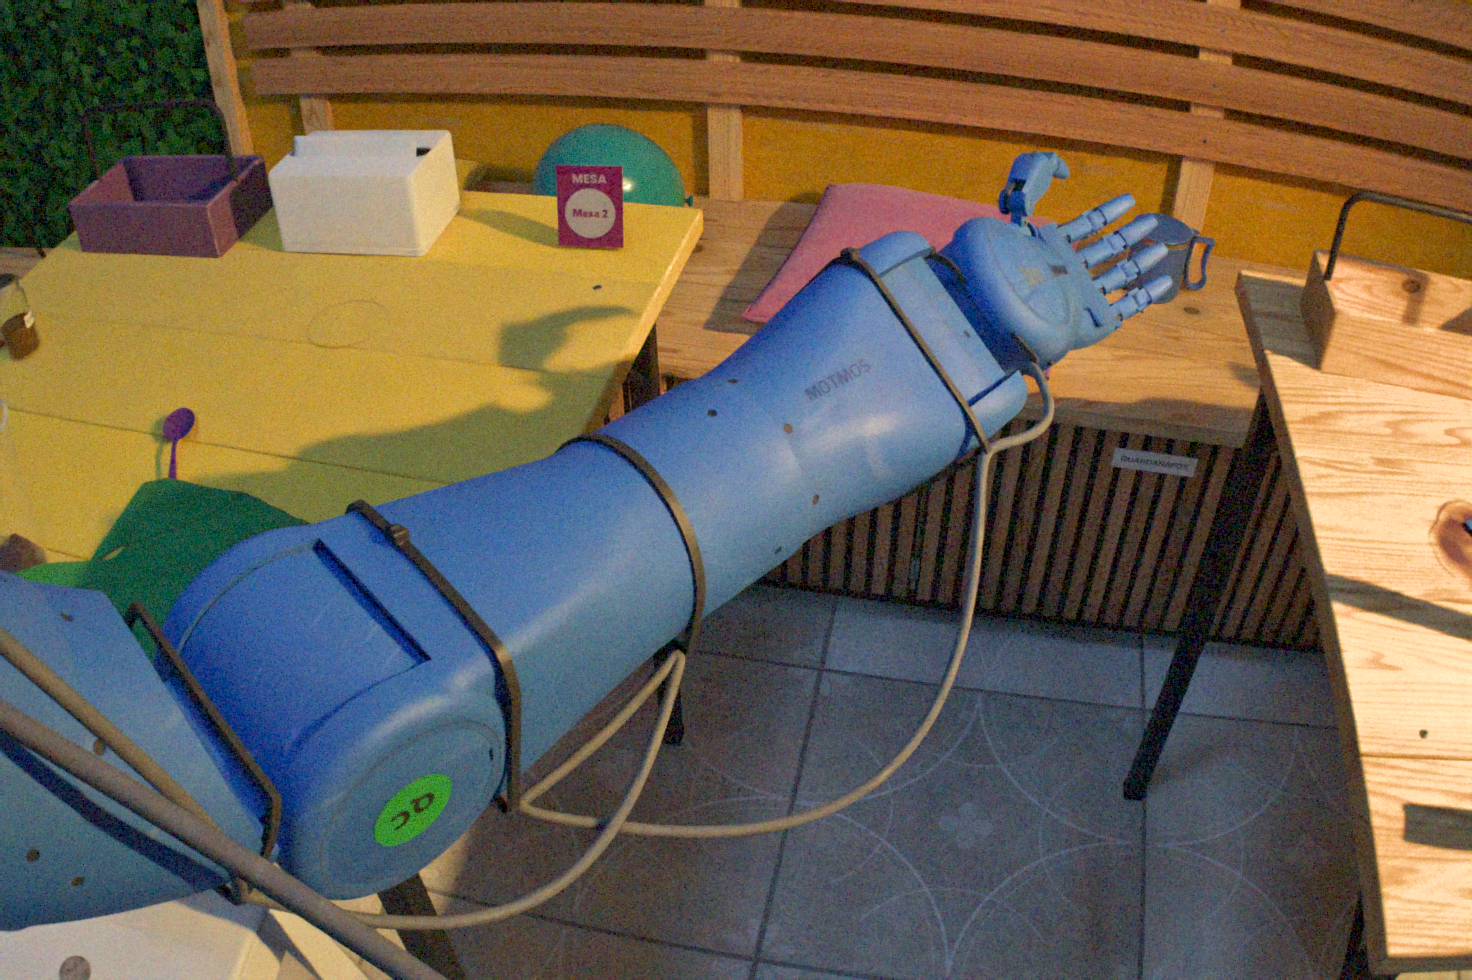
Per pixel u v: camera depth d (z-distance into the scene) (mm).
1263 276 1031
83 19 1798
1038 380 533
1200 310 1572
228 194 1078
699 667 1671
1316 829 1407
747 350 481
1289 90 1462
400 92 1770
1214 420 1383
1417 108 1418
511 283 1024
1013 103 1584
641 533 400
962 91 1591
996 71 1560
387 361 939
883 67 1634
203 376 933
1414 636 689
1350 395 890
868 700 1619
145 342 977
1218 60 1481
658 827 405
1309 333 953
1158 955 1292
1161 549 1532
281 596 340
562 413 882
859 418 469
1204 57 1484
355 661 327
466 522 378
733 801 1497
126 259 1100
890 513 1581
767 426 443
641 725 1593
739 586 444
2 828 213
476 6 1652
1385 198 852
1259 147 1529
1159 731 1375
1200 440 1383
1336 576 735
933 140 1691
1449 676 661
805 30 1583
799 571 1685
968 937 1332
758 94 1662
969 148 1686
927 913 1361
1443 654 675
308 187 1033
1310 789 1458
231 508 802
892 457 478
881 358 483
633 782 406
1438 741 623
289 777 307
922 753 1547
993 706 1604
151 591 735
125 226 1084
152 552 767
